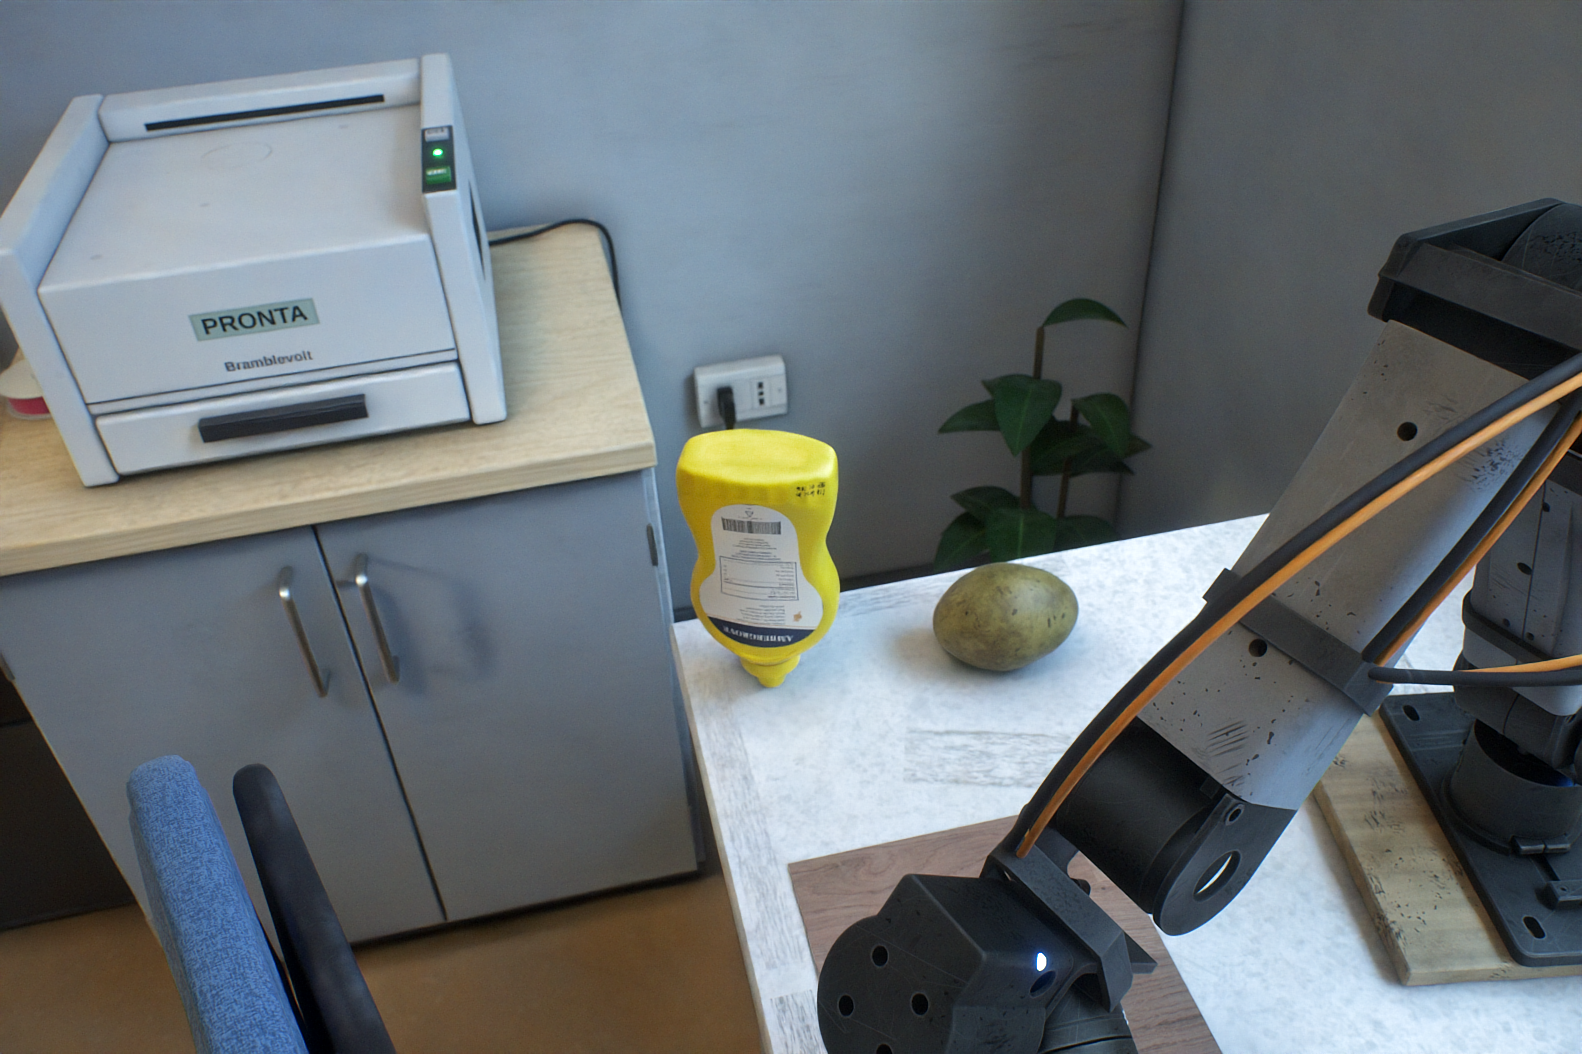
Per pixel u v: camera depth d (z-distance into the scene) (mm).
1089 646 906
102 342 1074
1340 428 466
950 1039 428
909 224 1672
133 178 1212
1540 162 1070
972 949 431
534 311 1380
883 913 458
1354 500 366
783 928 738
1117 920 729
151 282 1054
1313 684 453
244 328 1092
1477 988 687
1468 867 722
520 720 1367
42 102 1370
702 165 1566
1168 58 1614
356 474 1156
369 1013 467
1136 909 734
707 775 832
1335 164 1341
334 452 1186
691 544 1902
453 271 1104
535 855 1495
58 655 1195
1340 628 452
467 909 1525
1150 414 1870
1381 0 1227
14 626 1167
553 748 1401
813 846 783
